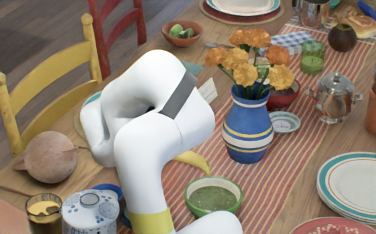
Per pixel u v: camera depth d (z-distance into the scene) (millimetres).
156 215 1099
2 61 3768
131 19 2898
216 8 2519
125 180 1105
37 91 2020
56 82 3604
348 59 2286
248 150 1775
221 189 1672
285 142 1903
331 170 1759
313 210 1682
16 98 1920
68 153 1692
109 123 1260
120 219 1634
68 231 1544
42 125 2050
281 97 1970
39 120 2029
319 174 1742
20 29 4075
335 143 1908
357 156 1807
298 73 2206
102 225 1504
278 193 1728
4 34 4021
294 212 1675
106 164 1333
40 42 3950
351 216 1626
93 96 2025
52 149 1675
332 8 2605
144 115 1124
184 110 1136
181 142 1122
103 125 1321
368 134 1946
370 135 1942
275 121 1968
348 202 1661
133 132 1090
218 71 2208
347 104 1944
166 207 1111
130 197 1112
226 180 1667
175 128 1114
